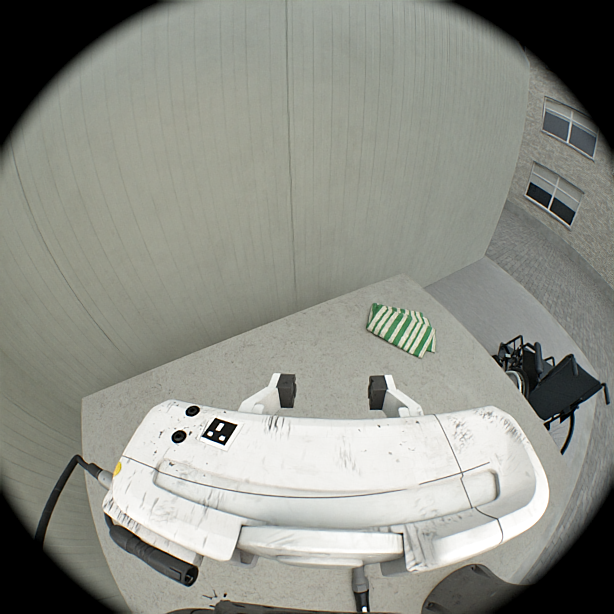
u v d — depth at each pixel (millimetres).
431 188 1286
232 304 1191
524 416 506
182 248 840
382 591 233
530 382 847
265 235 1011
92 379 936
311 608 211
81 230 516
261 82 495
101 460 425
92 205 492
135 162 499
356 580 257
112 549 223
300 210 1004
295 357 727
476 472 58
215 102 491
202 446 82
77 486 590
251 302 1251
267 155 742
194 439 86
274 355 732
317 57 463
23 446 334
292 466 76
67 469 54
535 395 823
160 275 859
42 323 563
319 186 954
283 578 282
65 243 492
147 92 333
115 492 50
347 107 693
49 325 598
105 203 524
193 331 1168
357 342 763
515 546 198
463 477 59
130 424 534
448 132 963
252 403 120
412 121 840
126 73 227
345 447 83
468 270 2552
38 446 451
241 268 1069
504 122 1005
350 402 621
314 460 78
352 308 870
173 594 183
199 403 611
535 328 1840
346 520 55
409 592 213
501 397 575
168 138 508
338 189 1010
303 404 620
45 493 311
